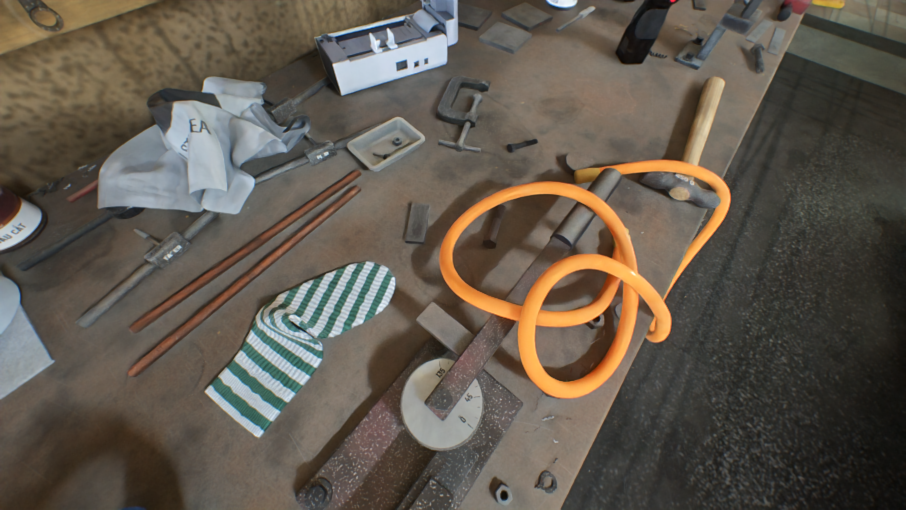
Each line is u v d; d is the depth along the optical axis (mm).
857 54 2360
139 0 388
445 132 504
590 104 554
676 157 494
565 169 469
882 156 1799
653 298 331
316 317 340
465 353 281
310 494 253
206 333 333
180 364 316
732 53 659
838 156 1786
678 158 493
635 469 1003
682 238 416
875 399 1135
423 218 410
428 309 309
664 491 977
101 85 427
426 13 553
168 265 369
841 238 1494
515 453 289
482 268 383
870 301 1332
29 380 304
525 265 387
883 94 2114
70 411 293
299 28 581
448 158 475
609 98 565
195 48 482
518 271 383
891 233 1520
